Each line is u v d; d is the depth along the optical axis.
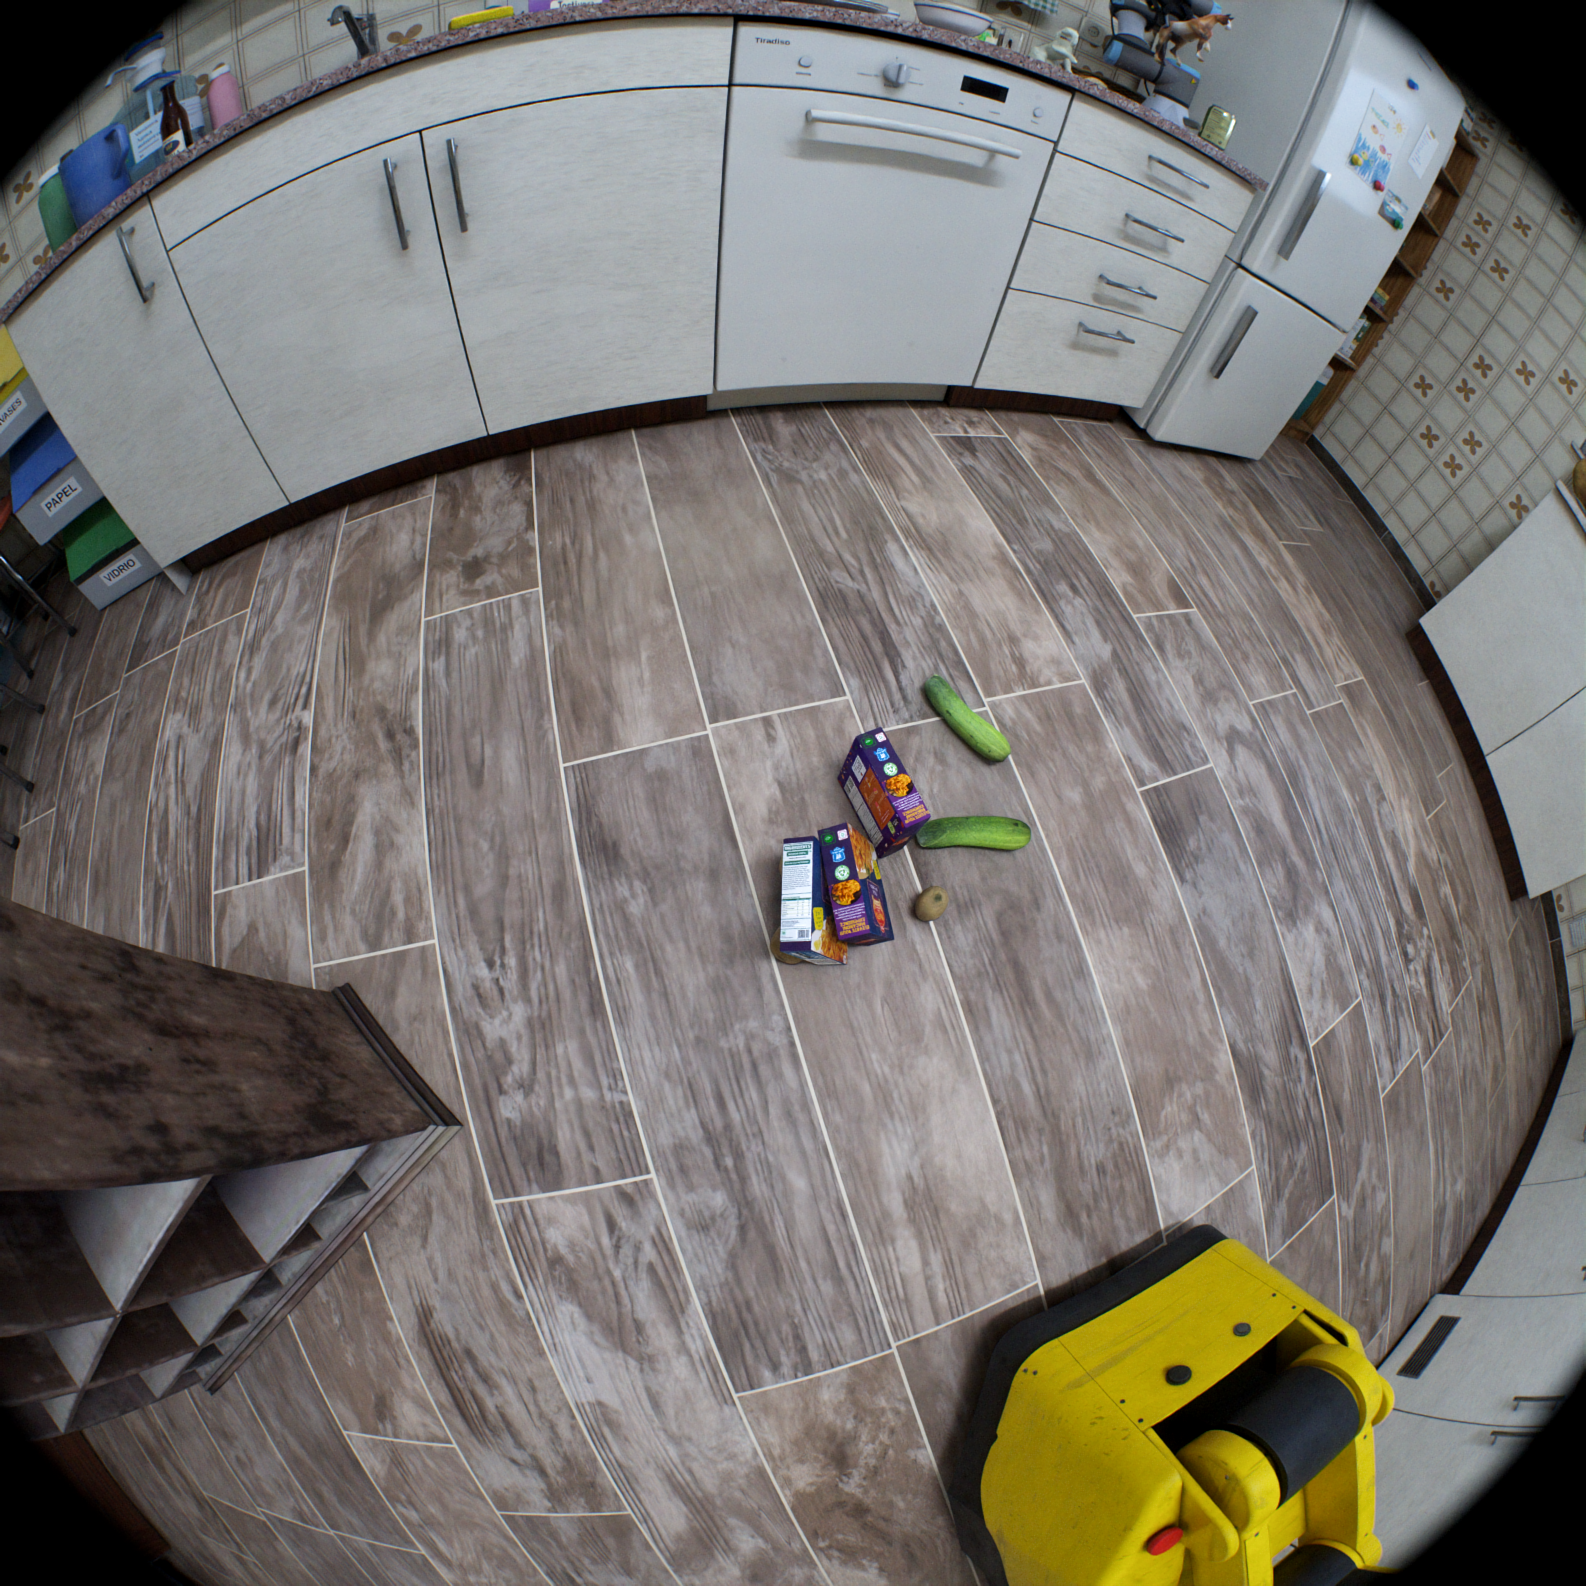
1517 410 0.604
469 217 0.553
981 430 1.246
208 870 0.706
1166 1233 0.639
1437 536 1.230
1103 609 1.055
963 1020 0.752
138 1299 0.184
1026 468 1.206
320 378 0.684
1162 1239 0.635
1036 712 0.943
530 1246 0.590
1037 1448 0.369
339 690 0.846
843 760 0.876
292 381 0.657
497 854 0.777
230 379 0.578
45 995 0.179
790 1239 0.628
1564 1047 0.727
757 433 1.150
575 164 0.532
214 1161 0.252
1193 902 0.843
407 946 0.716
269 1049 0.429
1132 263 0.824
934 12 0.354
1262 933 0.833
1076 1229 0.645
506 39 0.285
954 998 0.762
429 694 0.857
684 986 0.739
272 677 0.844
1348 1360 0.220
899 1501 0.455
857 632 0.965
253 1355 0.410
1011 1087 0.721
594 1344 0.544
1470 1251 0.509
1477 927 0.891
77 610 0.866
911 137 0.579
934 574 1.034
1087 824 0.876
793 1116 0.690
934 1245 0.634
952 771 0.886
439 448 0.936
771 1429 0.511
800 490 1.087
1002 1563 0.281
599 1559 0.362
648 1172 0.647
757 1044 0.721
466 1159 0.623
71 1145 0.133
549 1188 0.624
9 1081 0.108
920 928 0.794
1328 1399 0.193
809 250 0.783
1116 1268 0.619
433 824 0.783
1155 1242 0.634
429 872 0.757
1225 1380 0.333
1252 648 1.087
